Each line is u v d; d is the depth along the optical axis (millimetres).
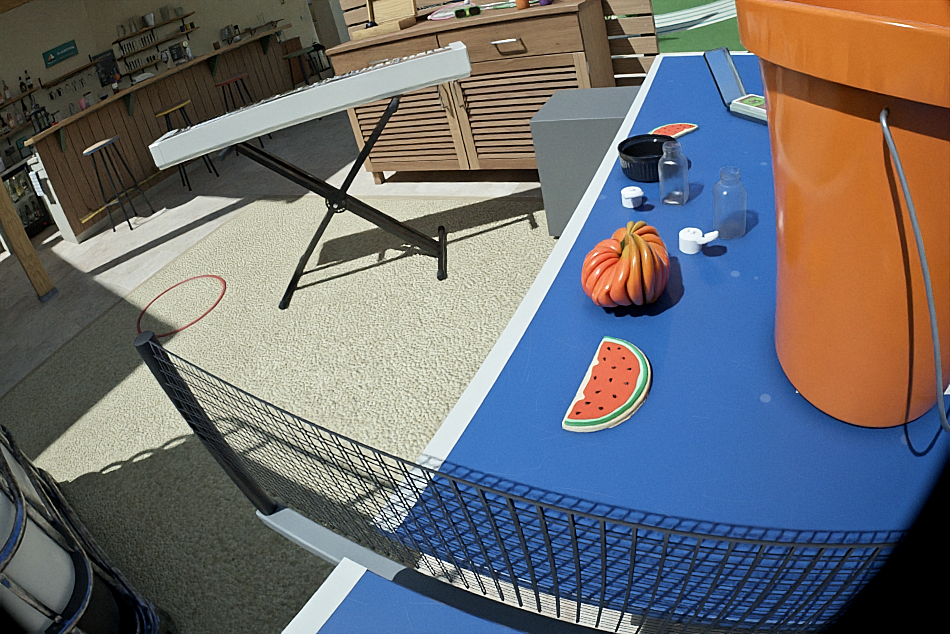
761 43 216
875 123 162
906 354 189
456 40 2319
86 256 3522
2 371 2143
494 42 2187
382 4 2824
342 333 1842
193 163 4969
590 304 468
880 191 173
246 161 4592
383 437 1343
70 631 538
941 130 130
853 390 231
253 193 3640
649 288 403
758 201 530
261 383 1678
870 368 214
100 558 911
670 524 249
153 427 1554
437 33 2349
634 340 408
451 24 2275
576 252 552
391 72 1807
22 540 568
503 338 460
